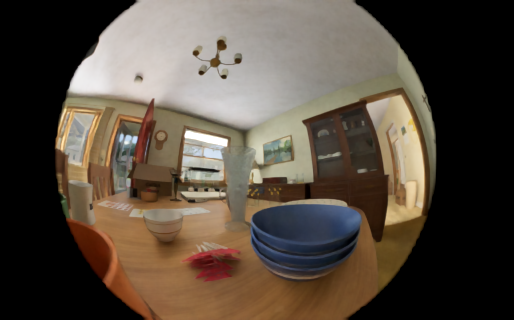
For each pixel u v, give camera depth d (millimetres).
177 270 79
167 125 2008
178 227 164
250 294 58
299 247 59
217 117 2569
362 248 71
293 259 58
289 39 738
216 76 1379
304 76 1283
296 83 1461
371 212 592
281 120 2375
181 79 1310
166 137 1933
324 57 843
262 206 553
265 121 2778
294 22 489
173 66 1025
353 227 69
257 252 87
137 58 606
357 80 947
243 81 1515
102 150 917
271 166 2439
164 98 1641
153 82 1177
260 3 316
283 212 182
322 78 1222
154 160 1746
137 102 1478
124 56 424
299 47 818
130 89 1073
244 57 1073
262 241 91
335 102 1412
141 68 807
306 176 1774
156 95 1496
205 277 81
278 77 1394
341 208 119
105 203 158
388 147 1508
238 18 517
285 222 170
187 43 738
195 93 1693
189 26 511
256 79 1469
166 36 527
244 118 2650
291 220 172
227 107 2199
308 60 980
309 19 387
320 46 701
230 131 3133
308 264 52
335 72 1015
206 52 939
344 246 51
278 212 180
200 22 499
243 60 1122
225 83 1542
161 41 563
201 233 219
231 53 1003
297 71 1218
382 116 1435
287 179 2073
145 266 57
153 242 124
